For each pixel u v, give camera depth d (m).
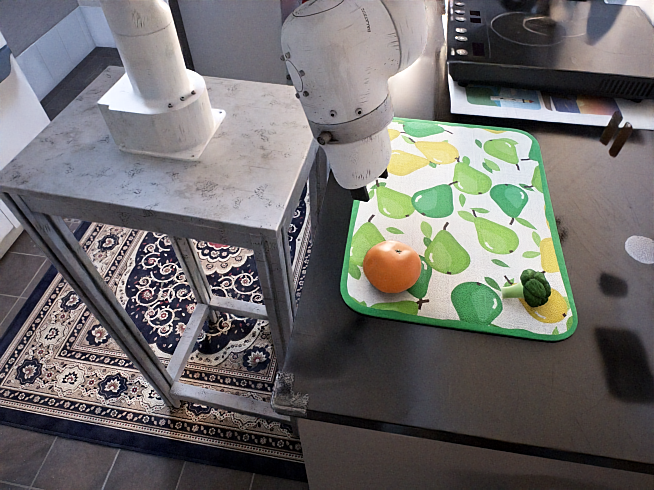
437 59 0.928
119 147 0.674
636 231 0.620
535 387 0.478
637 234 0.617
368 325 0.528
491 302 0.540
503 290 0.533
